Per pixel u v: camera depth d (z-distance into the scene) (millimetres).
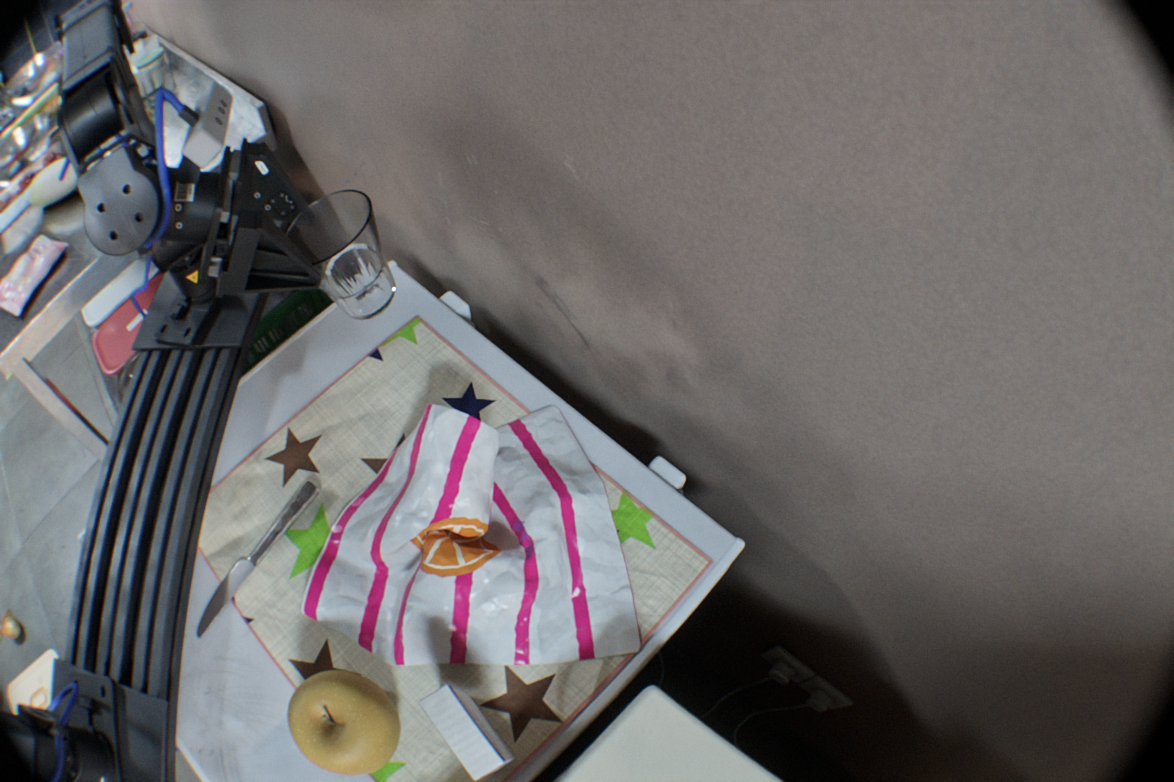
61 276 759
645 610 540
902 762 831
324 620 500
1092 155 195
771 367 494
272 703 470
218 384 613
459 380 669
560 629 526
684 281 504
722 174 398
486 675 503
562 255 609
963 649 518
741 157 376
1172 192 164
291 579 539
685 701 1248
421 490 536
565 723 481
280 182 479
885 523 504
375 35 566
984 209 269
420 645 484
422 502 530
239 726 452
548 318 717
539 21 409
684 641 1211
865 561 563
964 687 556
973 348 330
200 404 604
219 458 607
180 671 470
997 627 456
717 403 584
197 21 958
